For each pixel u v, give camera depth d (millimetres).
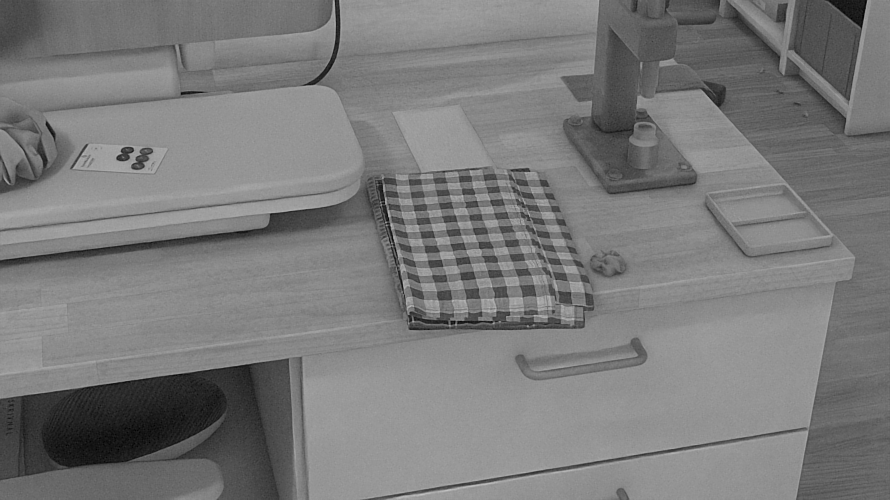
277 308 1449
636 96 1723
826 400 2787
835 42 3746
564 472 1616
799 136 3719
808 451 2658
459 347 1486
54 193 1490
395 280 1476
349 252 1539
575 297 1461
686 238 1569
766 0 4173
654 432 1618
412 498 1580
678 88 1883
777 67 4075
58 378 1371
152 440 1807
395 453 1540
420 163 1705
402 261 1476
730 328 1565
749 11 4216
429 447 1547
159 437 1812
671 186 1663
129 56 1656
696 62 4099
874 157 3626
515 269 1477
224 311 1443
